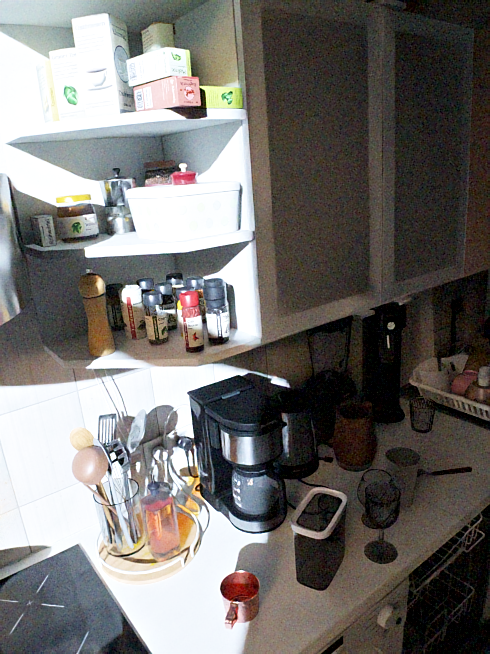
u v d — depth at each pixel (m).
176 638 0.966
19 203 1.021
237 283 1.076
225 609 0.999
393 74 1.131
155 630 0.987
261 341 1.056
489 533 1.630
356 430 1.411
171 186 0.897
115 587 1.102
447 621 1.621
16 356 1.100
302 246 1.070
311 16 0.956
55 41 0.993
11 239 0.755
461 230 1.441
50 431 1.185
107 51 0.819
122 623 1.002
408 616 1.814
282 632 0.963
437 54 1.213
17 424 1.133
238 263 1.054
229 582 1.040
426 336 2.051
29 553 1.215
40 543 1.228
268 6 0.892
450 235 1.411
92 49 0.824
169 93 0.799
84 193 1.099
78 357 1.019
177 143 1.131
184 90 0.795
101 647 0.950
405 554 1.134
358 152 1.114
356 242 1.172
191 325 0.964
